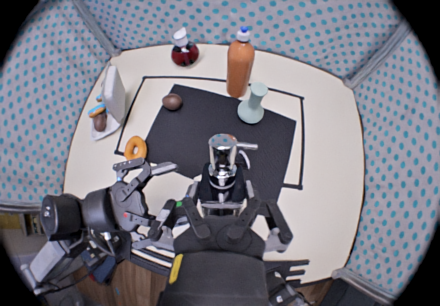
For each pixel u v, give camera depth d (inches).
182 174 17.92
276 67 21.19
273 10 13.17
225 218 5.26
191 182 17.80
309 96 19.81
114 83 13.65
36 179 10.90
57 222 3.46
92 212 5.61
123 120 20.19
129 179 18.16
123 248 15.01
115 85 13.98
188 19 17.71
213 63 21.68
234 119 19.17
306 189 16.90
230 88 18.10
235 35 20.73
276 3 11.72
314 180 17.07
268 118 19.03
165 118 19.66
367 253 9.82
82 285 33.03
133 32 19.56
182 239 4.33
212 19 17.12
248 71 14.47
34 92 8.02
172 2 13.56
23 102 5.93
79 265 7.11
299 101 19.64
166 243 4.36
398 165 8.62
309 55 19.38
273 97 19.87
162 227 4.74
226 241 4.24
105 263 33.02
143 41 22.67
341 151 17.67
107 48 20.97
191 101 20.04
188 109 19.78
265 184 17.24
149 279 38.05
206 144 18.60
